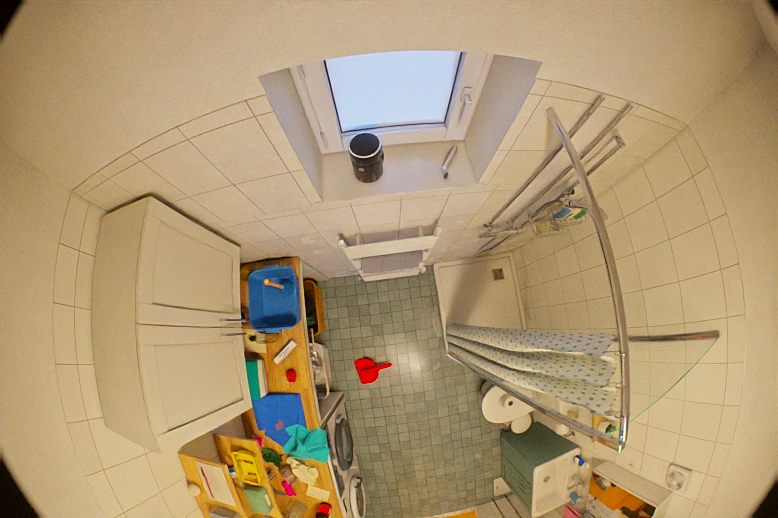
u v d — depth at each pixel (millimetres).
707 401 377
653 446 604
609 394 430
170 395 509
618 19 247
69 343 317
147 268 539
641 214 895
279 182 755
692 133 489
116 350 431
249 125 495
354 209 1045
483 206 1197
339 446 1440
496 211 1286
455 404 2113
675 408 557
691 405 464
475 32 356
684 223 632
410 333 2303
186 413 547
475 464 1916
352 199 934
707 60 200
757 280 243
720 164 387
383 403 2116
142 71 249
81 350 364
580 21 287
